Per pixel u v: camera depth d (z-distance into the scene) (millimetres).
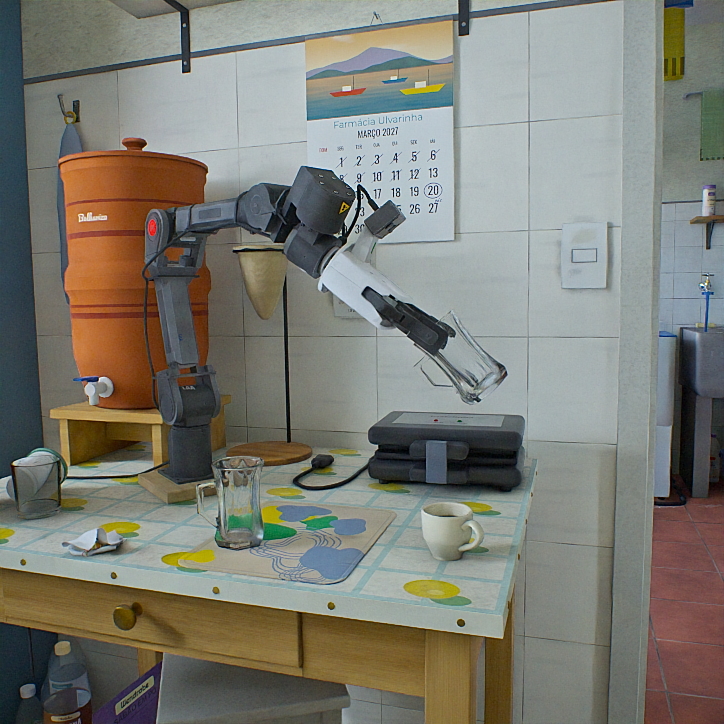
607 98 1178
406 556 794
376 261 1336
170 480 1079
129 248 1169
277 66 1359
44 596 863
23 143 1556
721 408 3837
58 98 1465
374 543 838
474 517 930
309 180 799
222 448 1388
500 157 1244
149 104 1457
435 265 1301
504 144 1240
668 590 2396
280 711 1021
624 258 1186
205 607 788
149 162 1161
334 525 903
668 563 2639
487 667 1240
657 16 1140
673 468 3949
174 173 1195
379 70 1289
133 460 1292
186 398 1060
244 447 1340
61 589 853
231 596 732
